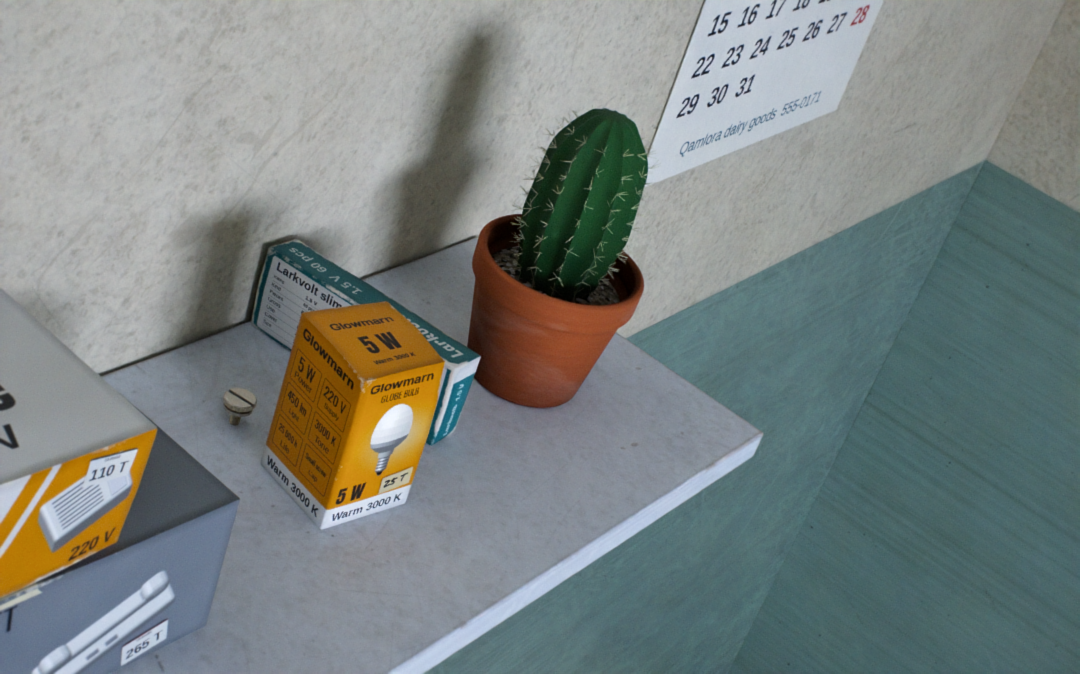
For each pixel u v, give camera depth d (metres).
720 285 1.424
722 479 1.749
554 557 0.801
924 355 1.972
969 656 2.047
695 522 1.758
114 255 0.775
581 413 0.908
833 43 1.316
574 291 0.870
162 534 0.633
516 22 0.937
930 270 1.938
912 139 1.616
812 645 2.183
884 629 2.110
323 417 0.750
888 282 1.829
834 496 2.100
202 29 0.737
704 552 1.850
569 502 0.840
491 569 0.780
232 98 0.779
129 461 0.592
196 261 0.827
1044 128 1.813
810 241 1.546
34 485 0.560
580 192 0.837
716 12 1.123
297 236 0.884
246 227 0.844
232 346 0.865
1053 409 1.894
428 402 0.765
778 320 1.601
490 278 0.859
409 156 0.927
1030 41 1.745
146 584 0.644
